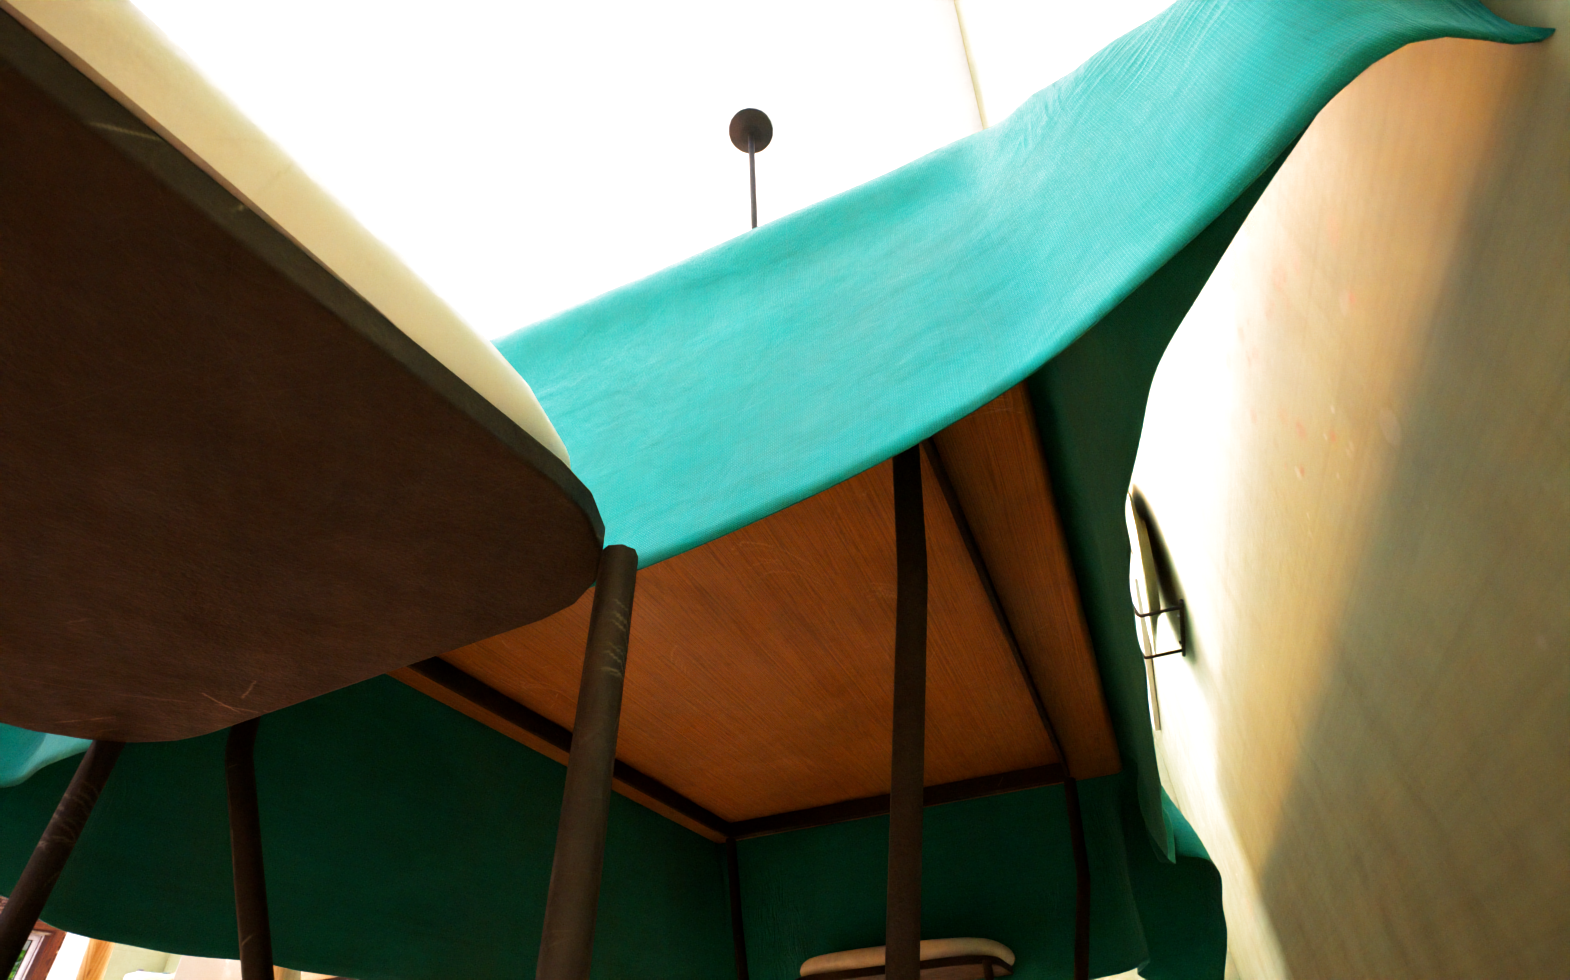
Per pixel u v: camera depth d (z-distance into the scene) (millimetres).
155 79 192
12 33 172
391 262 242
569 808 261
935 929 1530
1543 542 306
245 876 678
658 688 1131
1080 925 1278
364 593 339
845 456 369
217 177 206
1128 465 489
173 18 1896
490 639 995
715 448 435
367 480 281
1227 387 654
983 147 479
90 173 189
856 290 464
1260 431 604
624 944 1398
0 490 276
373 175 2227
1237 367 613
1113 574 728
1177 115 305
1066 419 735
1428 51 287
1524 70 246
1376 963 731
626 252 2465
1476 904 470
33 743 639
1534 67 242
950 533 864
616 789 1456
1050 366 693
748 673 1108
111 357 233
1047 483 807
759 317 498
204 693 404
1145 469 1192
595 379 542
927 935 1528
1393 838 581
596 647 298
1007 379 325
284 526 300
